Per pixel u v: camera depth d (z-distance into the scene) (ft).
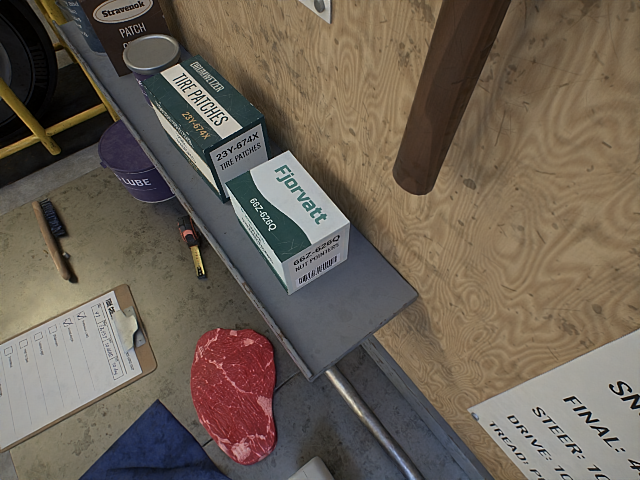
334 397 2.688
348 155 1.500
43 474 2.503
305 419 2.625
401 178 0.945
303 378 2.753
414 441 2.549
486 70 0.814
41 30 6.994
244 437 2.526
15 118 7.638
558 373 1.160
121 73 2.339
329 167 1.700
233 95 1.725
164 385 2.749
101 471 2.498
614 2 0.581
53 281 3.157
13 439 2.592
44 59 7.276
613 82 0.638
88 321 2.974
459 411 2.028
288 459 2.513
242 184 1.569
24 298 3.091
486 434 1.899
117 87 2.305
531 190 0.887
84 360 2.832
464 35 0.623
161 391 2.730
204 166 1.726
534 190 0.880
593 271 0.870
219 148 1.623
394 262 1.687
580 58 0.658
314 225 1.468
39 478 2.493
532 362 1.253
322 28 1.197
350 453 2.523
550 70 0.708
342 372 2.767
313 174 1.893
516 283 1.105
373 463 2.493
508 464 1.879
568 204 0.829
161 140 2.095
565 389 1.175
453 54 0.655
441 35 0.654
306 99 1.532
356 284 1.669
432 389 2.186
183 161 2.020
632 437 1.051
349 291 1.654
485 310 1.310
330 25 1.157
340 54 1.193
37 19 6.865
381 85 1.115
